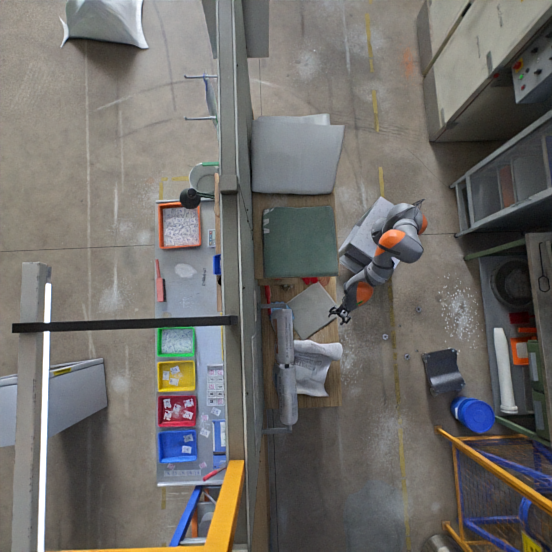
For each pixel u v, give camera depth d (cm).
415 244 162.2
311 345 216.2
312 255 157.0
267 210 158.6
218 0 99.3
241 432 85.7
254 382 117.9
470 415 273.1
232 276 90.0
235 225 91.6
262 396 196.8
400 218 193.8
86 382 270.5
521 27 202.2
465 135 314.9
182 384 220.9
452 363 294.6
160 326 72.8
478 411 273.2
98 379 289.2
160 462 211.2
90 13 308.0
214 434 215.7
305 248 157.2
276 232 155.1
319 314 228.0
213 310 226.6
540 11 187.3
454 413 291.4
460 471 288.4
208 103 168.0
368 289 186.3
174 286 228.4
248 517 83.4
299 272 155.1
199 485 218.7
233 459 84.9
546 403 219.3
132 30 330.6
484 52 237.2
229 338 88.3
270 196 162.8
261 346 213.6
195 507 199.1
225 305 89.2
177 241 229.9
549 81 198.3
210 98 168.8
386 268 171.7
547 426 221.1
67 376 247.2
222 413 219.3
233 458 85.0
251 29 152.6
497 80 238.7
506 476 207.4
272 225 156.2
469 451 246.7
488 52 232.2
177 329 224.7
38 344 75.5
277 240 154.8
